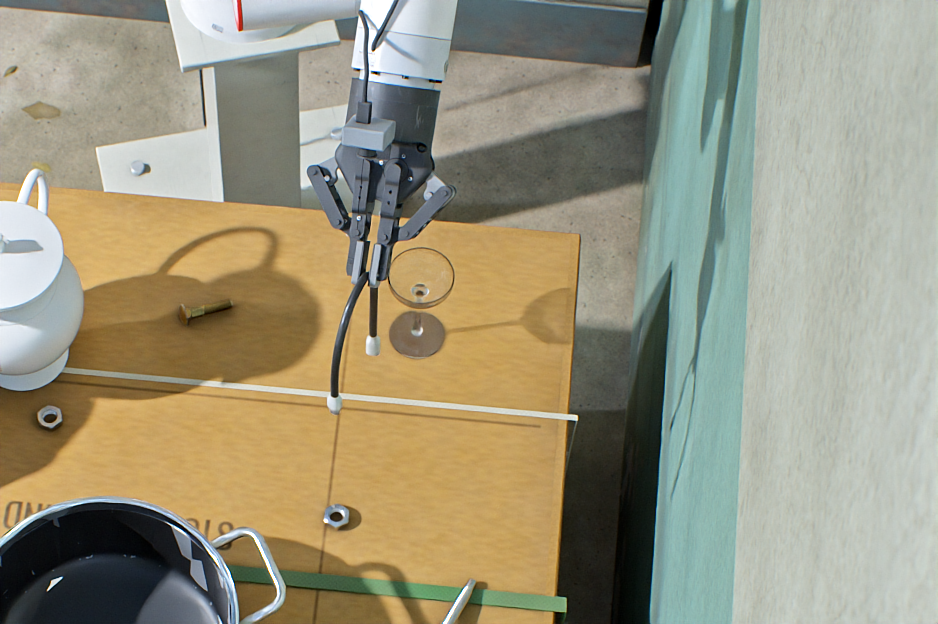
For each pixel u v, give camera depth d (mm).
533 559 2252
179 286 2388
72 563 2238
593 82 3164
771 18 1837
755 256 1775
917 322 1111
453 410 2325
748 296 1791
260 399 2329
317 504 2277
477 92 3155
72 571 2239
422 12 1863
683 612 2005
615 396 2946
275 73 2629
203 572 2187
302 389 2335
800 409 1457
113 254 2405
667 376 2409
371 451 2304
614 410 2936
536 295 2385
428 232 2419
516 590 2237
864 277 1274
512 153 3111
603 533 2859
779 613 1450
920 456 1069
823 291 1416
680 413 2227
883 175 1249
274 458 2300
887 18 1289
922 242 1120
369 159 1915
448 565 2249
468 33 3145
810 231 1498
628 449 2826
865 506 1195
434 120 1906
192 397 2330
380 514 2273
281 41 2529
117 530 2199
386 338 2361
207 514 2272
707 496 1920
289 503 2277
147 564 2240
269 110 2693
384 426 2316
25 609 2220
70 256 2403
